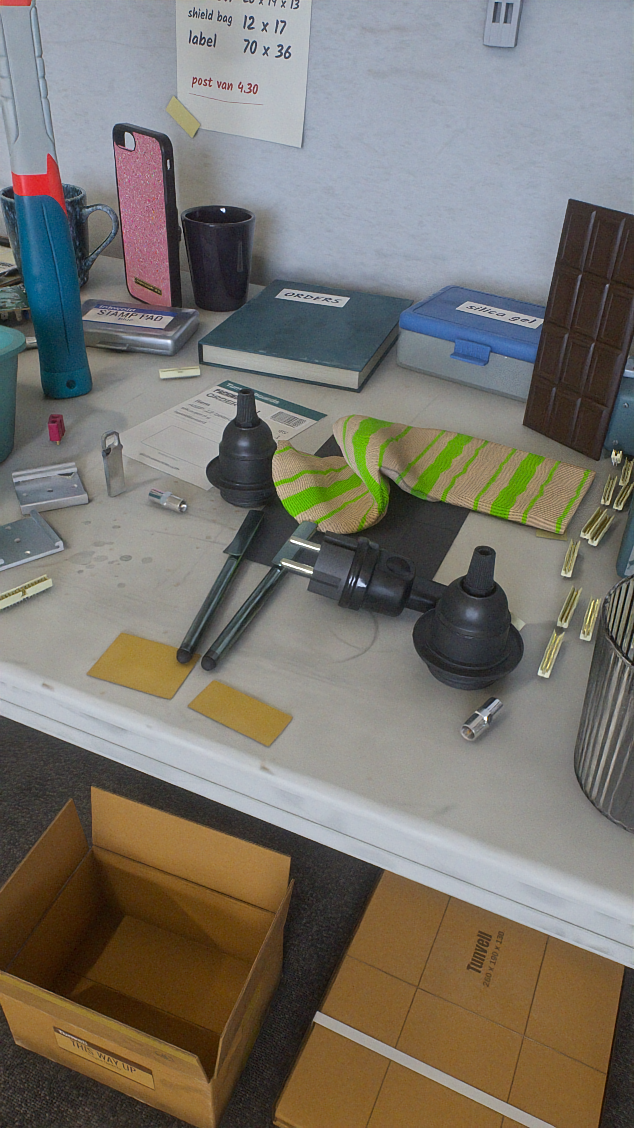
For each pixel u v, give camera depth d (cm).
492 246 83.8
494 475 59.1
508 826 36.4
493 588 41.5
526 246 82.5
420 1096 90.9
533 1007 99.2
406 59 77.9
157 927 109.3
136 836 100.6
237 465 54.0
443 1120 89.1
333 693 42.4
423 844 36.5
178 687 42.1
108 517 54.3
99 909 110.2
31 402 67.1
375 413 68.2
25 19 53.0
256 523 52.4
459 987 100.7
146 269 83.3
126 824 100.4
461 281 87.0
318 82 82.1
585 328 59.5
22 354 74.6
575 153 76.5
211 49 84.3
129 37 87.1
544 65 73.8
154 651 44.2
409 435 62.2
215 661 42.8
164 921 107.8
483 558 39.7
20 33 53.3
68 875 100.3
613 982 102.0
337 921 111.6
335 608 47.9
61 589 48.2
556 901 34.9
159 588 48.6
